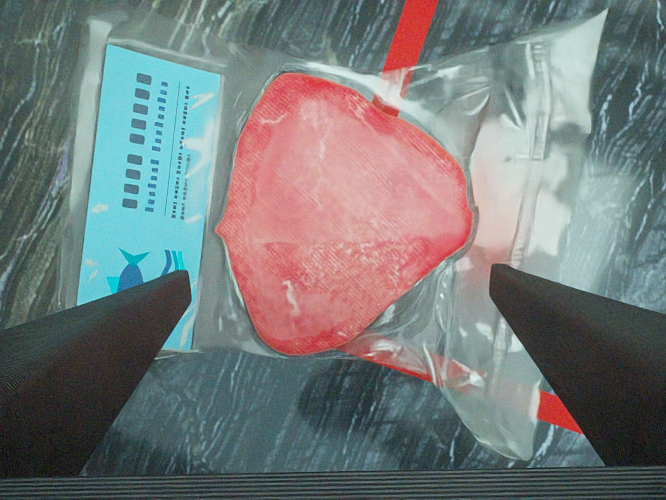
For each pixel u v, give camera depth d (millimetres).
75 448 68
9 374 58
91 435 73
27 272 208
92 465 213
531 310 95
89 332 74
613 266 198
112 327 80
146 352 93
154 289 100
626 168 195
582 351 75
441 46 195
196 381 208
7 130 203
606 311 77
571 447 204
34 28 200
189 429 210
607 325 71
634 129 194
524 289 99
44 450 61
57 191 205
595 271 199
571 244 198
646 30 191
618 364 65
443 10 194
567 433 204
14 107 203
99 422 75
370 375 205
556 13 192
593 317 75
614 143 195
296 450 209
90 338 74
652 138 194
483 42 194
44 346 66
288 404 208
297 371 206
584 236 198
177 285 112
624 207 196
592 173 196
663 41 191
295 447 209
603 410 69
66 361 67
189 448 211
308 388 207
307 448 209
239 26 197
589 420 73
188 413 209
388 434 207
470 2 193
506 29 193
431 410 205
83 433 70
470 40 194
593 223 197
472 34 194
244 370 207
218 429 209
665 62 192
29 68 201
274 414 208
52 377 63
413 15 194
